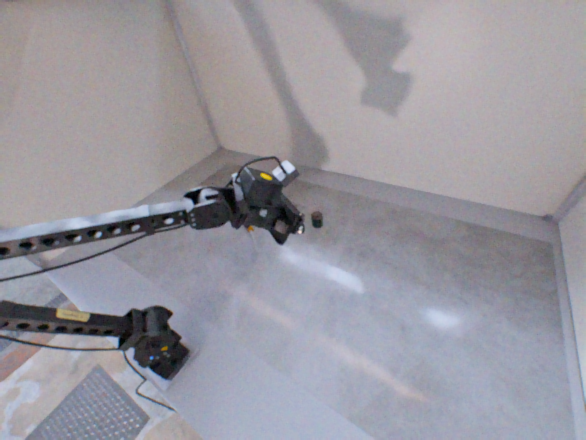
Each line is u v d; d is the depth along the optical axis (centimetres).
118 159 118.2
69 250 110.6
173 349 64.6
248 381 63.7
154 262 98.4
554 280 72.5
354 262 86.2
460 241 86.8
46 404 144.4
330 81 100.2
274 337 70.9
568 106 69.3
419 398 56.7
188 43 126.7
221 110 144.7
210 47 121.0
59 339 173.7
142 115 121.5
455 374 59.1
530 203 89.4
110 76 106.5
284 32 97.8
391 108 94.3
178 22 121.5
